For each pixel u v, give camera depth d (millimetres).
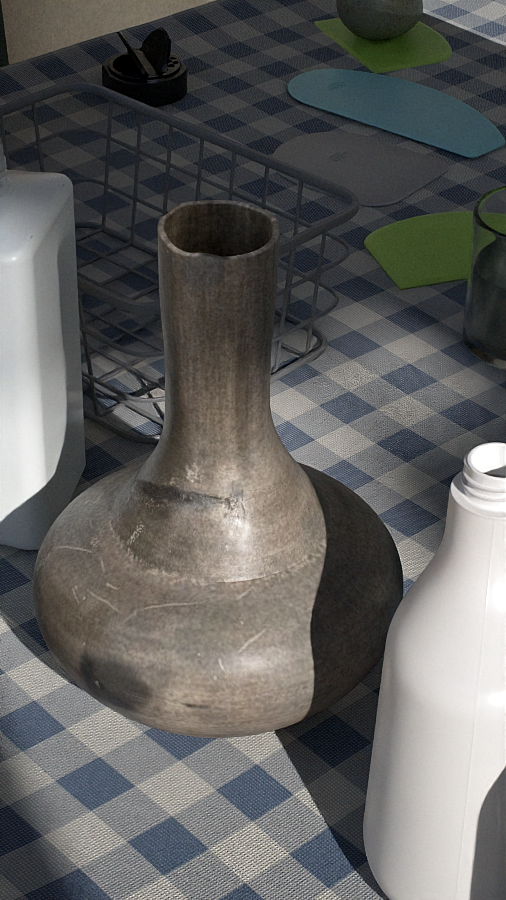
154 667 786
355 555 824
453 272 1212
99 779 827
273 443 805
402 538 978
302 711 805
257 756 841
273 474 802
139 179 1324
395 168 1337
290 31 1557
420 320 1166
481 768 701
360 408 1081
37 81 1452
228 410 778
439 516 995
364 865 787
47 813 809
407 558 964
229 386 771
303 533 810
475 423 1070
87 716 861
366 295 1191
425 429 1064
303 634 792
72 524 846
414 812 723
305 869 785
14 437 917
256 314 757
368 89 1452
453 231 1260
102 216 1251
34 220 883
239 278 741
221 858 789
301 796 821
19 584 941
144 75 1413
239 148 1140
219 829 803
